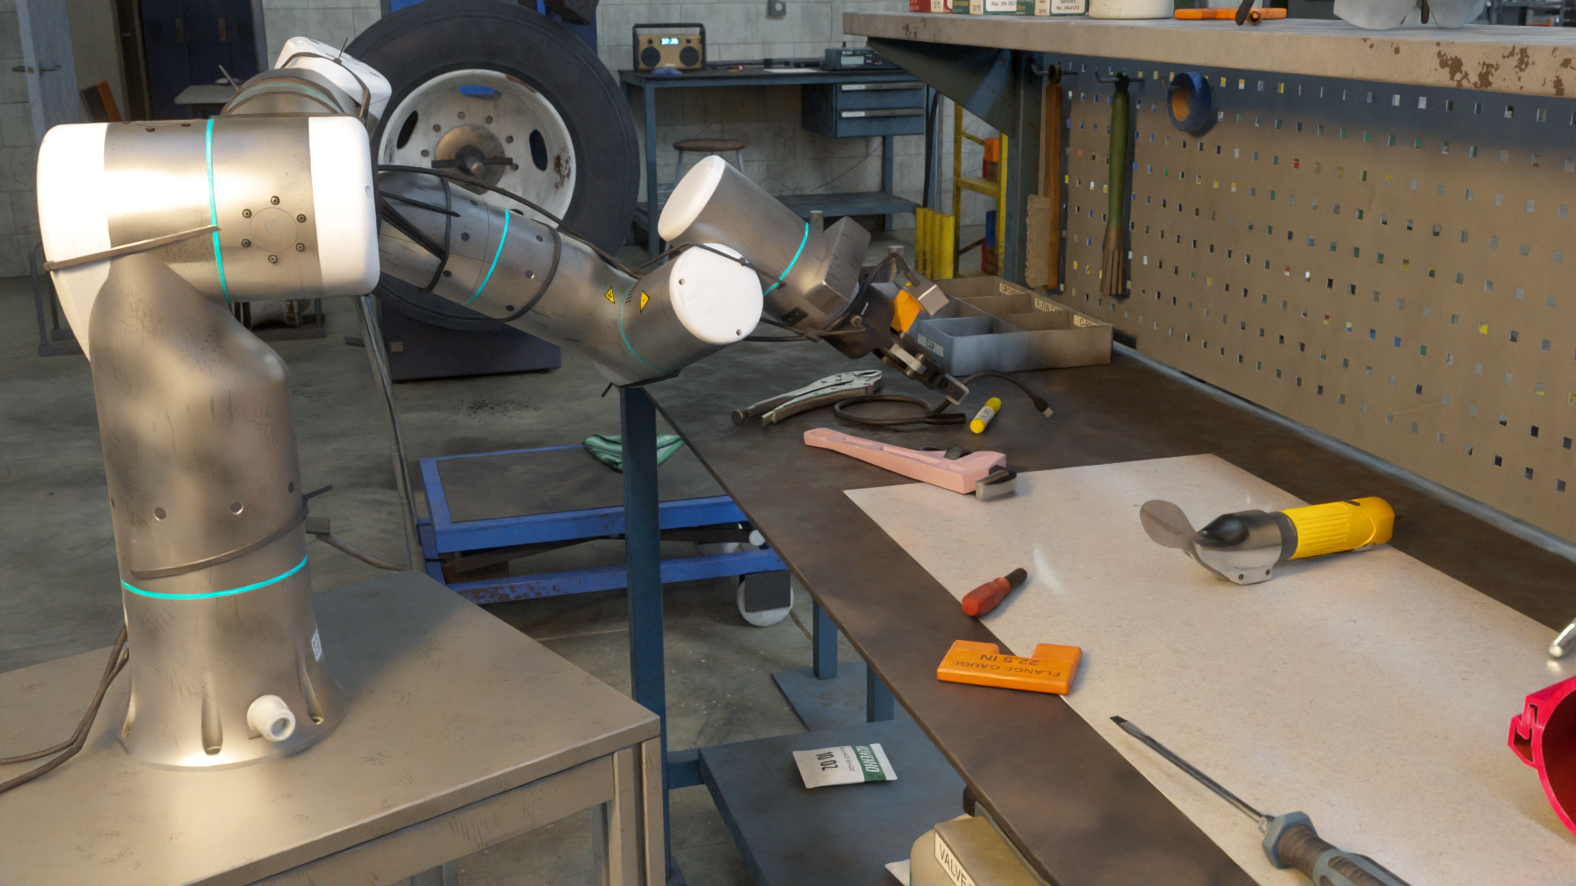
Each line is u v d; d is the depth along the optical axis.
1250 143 1.717
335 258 1.003
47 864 0.939
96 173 0.957
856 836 2.084
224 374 1.006
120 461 1.014
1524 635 1.124
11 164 7.289
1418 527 1.351
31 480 4.351
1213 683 1.052
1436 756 0.951
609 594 3.502
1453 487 1.449
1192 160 1.835
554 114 4.771
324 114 1.048
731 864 2.425
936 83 2.173
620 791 1.115
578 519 3.111
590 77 4.748
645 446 2.176
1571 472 1.307
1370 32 1.147
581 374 5.482
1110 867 0.837
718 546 3.703
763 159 8.308
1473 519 1.370
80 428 4.862
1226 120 1.759
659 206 7.876
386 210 1.318
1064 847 0.857
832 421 1.693
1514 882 0.818
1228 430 1.646
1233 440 1.610
